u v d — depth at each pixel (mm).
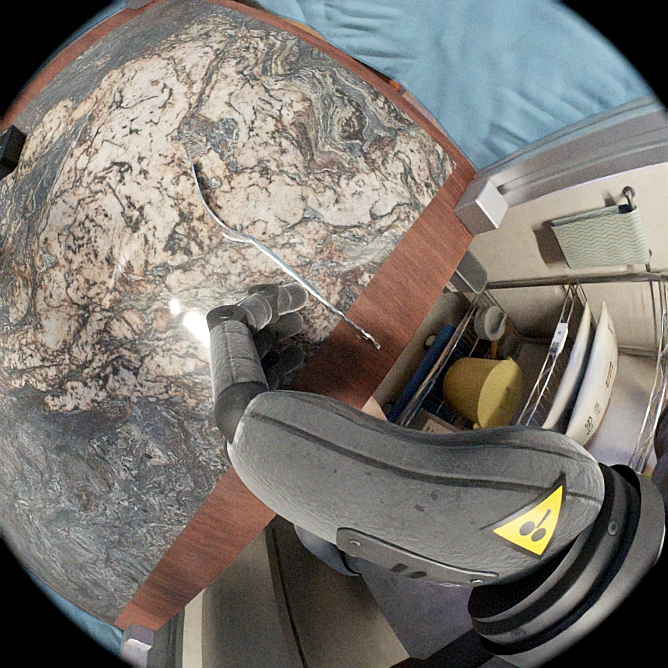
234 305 107
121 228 148
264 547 649
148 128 144
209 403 178
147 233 156
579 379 551
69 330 138
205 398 177
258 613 426
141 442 161
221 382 71
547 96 116
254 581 548
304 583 552
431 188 224
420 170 220
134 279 155
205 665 296
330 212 197
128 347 157
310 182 190
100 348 149
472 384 833
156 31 118
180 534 170
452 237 234
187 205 164
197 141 160
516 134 171
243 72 162
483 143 207
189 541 173
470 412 831
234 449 61
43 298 127
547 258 695
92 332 146
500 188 213
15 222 104
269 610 416
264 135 176
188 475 173
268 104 173
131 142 141
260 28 157
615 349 520
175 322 167
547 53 82
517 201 203
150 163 150
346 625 427
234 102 164
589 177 123
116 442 153
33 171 104
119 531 149
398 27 136
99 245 143
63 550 117
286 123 180
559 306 825
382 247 212
